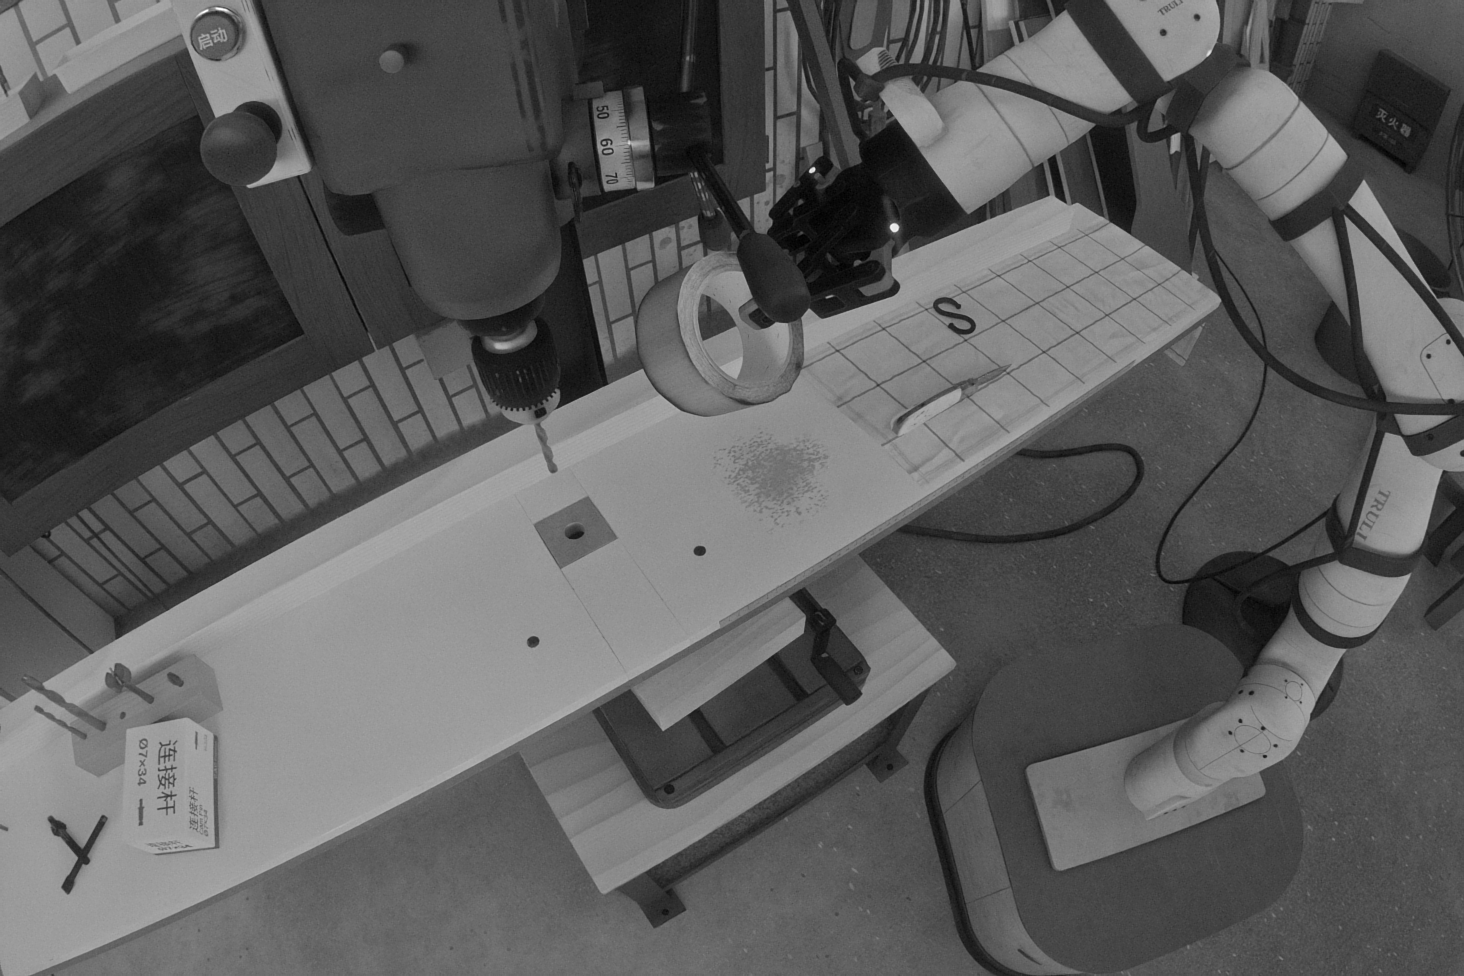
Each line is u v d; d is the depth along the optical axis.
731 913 1.060
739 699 0.820
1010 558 1.436
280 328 0.870
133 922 0.460
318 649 0.633
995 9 1.555
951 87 0.398
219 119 0.273
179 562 1.441
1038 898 0.787
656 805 0.787
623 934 1.044
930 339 0.847
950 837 1.049
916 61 1.643
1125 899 0.769
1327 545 0.479
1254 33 2.174
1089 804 0.845
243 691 0.606
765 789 0.804
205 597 0.627
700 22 0.896
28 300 0.623
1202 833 0.806
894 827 1.132
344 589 0.673
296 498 1.537
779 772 0.815
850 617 0.933
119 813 0.523
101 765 0.536
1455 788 0.988
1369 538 0.440
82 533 1.231
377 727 0.586
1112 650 0.987
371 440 1.559
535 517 0.717
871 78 0.372
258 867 0.506
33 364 0.672
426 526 0.695
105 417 0.781
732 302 0.518
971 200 0.415
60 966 0.435
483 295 0.419
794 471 0.737
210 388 0.853
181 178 0.665
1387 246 0.300
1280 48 2.403
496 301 0.426
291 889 1.072
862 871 1.090
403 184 0.353
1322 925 0.902
